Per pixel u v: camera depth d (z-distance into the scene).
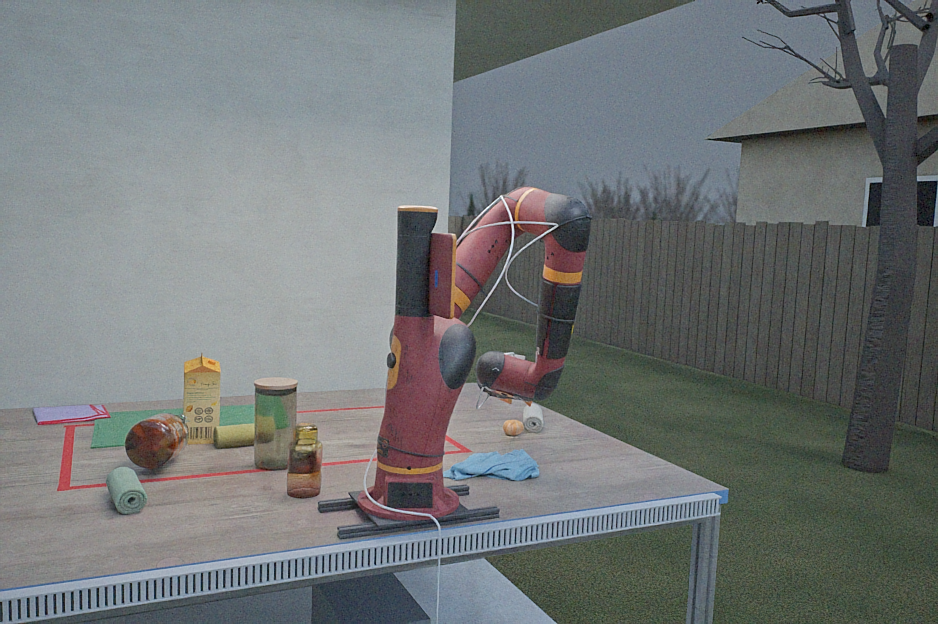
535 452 2.162
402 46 2.858
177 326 2.642
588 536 1.770
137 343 2.596
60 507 1.637
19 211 2.413
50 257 2.462
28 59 2.378
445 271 1.526
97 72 2.459
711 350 8.561
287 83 2.703
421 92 2.907
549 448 2.206
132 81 2.503
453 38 2.936
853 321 6.964
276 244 2.749
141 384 2.615
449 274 1.516
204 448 2.082
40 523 1.550
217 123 2.623
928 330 6.342
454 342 1.617
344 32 2.765
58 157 2.440
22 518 1.572
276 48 2.675
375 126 2.849
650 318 9.487
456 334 1.632
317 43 2.730
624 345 9.955
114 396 2.585
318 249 2.812
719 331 8.449
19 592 1.278
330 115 2.777
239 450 2.076
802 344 7.466
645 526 1.782
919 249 6.403
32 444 2.059
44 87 2.404
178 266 2.622
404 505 1.594
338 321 2.873
